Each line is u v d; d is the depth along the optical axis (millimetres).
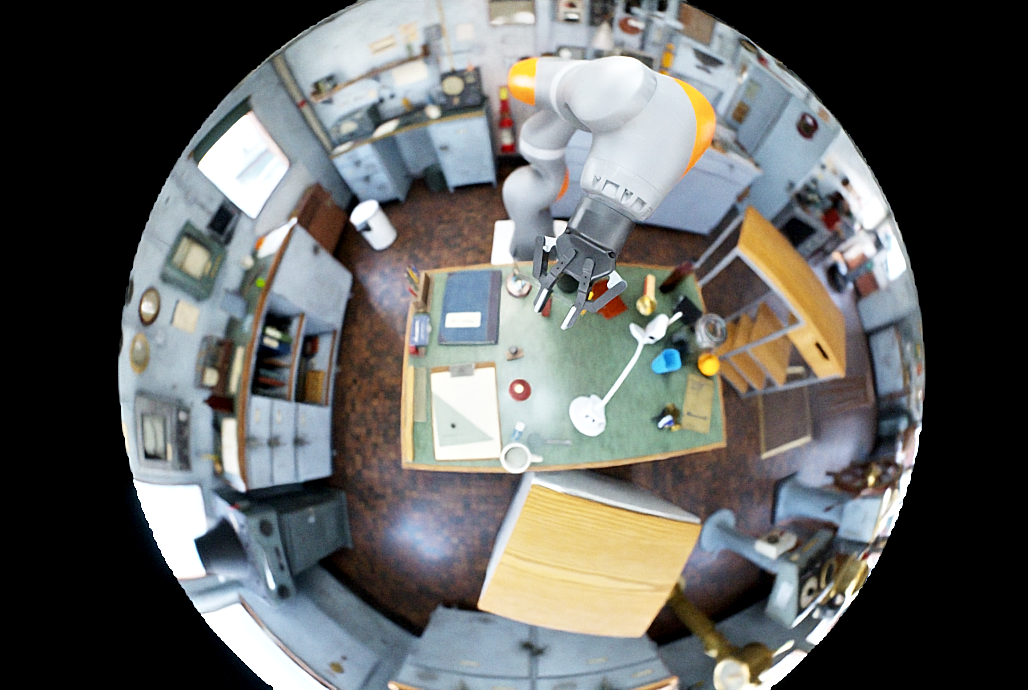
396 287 1871
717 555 1299
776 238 788
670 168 173
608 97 129
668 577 683
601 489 978
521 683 604
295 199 1292
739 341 1415
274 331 1109
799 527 1217
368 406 1668
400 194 2017
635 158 173
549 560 735
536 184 656
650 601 660
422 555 1422
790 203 1270
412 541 1447
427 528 1470
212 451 710
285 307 1186
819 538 483
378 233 1781
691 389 765
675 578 678
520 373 805
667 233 1919
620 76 108
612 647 808
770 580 1118
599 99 135
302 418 1259
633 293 854
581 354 811
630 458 735
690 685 455
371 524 1473
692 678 543
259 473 825
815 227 1283
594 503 777
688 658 775
